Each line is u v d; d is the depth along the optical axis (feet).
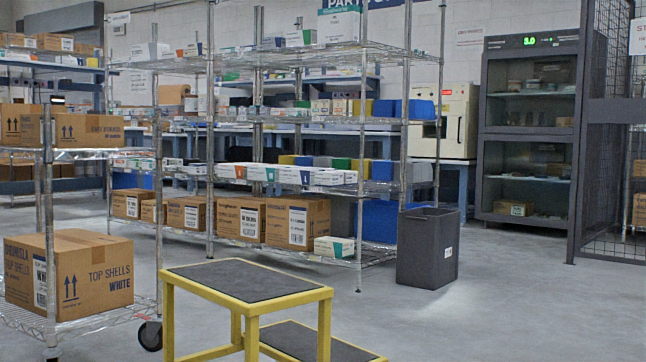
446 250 10.796
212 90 12.389
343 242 10.671
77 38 34.485
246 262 5.554
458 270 12.118
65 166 21.458
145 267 11.844
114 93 32.560
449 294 10.307
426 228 10.501
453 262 11.117
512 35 16.434
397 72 21.296
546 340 8.100
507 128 16.566
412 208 11.860
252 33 25.707
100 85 21.351
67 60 19.524
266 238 11.750
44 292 6.636
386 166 12.229
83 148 6.654
